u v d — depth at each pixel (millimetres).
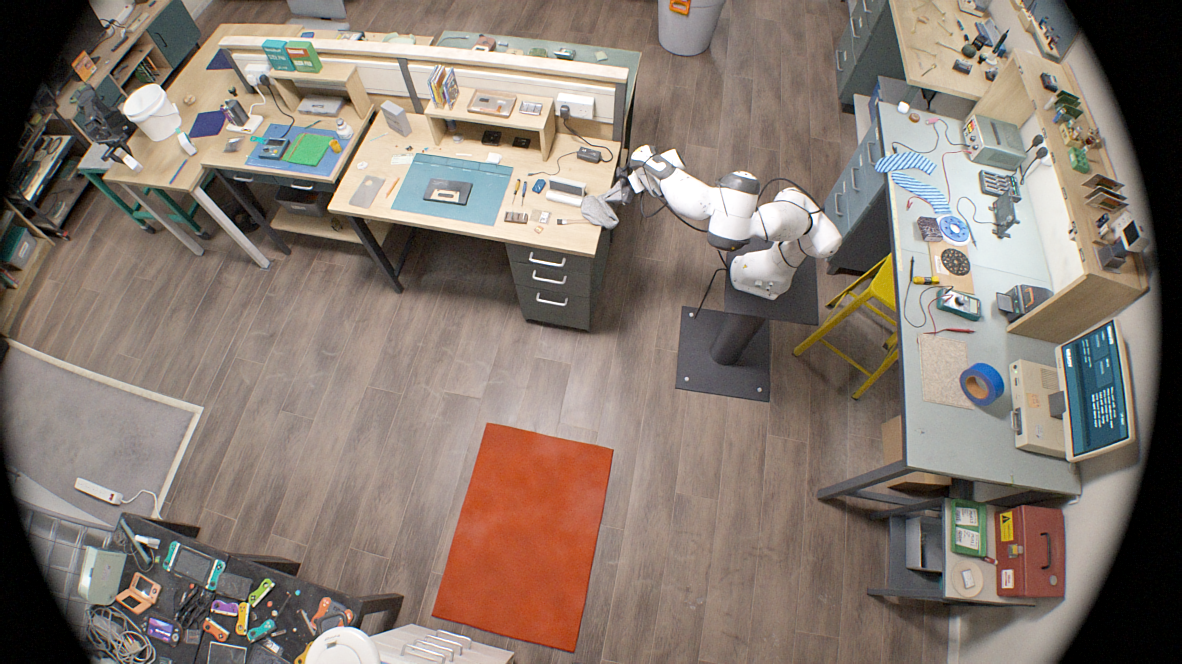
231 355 2545
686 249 2772
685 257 2750
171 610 1626
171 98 2355
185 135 2109
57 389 2468
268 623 1608
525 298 2338
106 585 1587
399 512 2212
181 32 3388
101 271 2796
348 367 2508
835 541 2126
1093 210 1406
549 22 3641
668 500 2219
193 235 2884
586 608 2041
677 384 2432
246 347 2563
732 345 2264
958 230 1859
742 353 2494
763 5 3728
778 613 2012
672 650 1966
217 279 2746
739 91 3299
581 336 2560
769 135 3127
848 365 2471
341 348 2553
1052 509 1486
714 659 1946
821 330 2258
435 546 2151
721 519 2180
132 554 1705
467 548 2140
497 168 2060
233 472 2287
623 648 1973
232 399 2442
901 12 2296
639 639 1986
